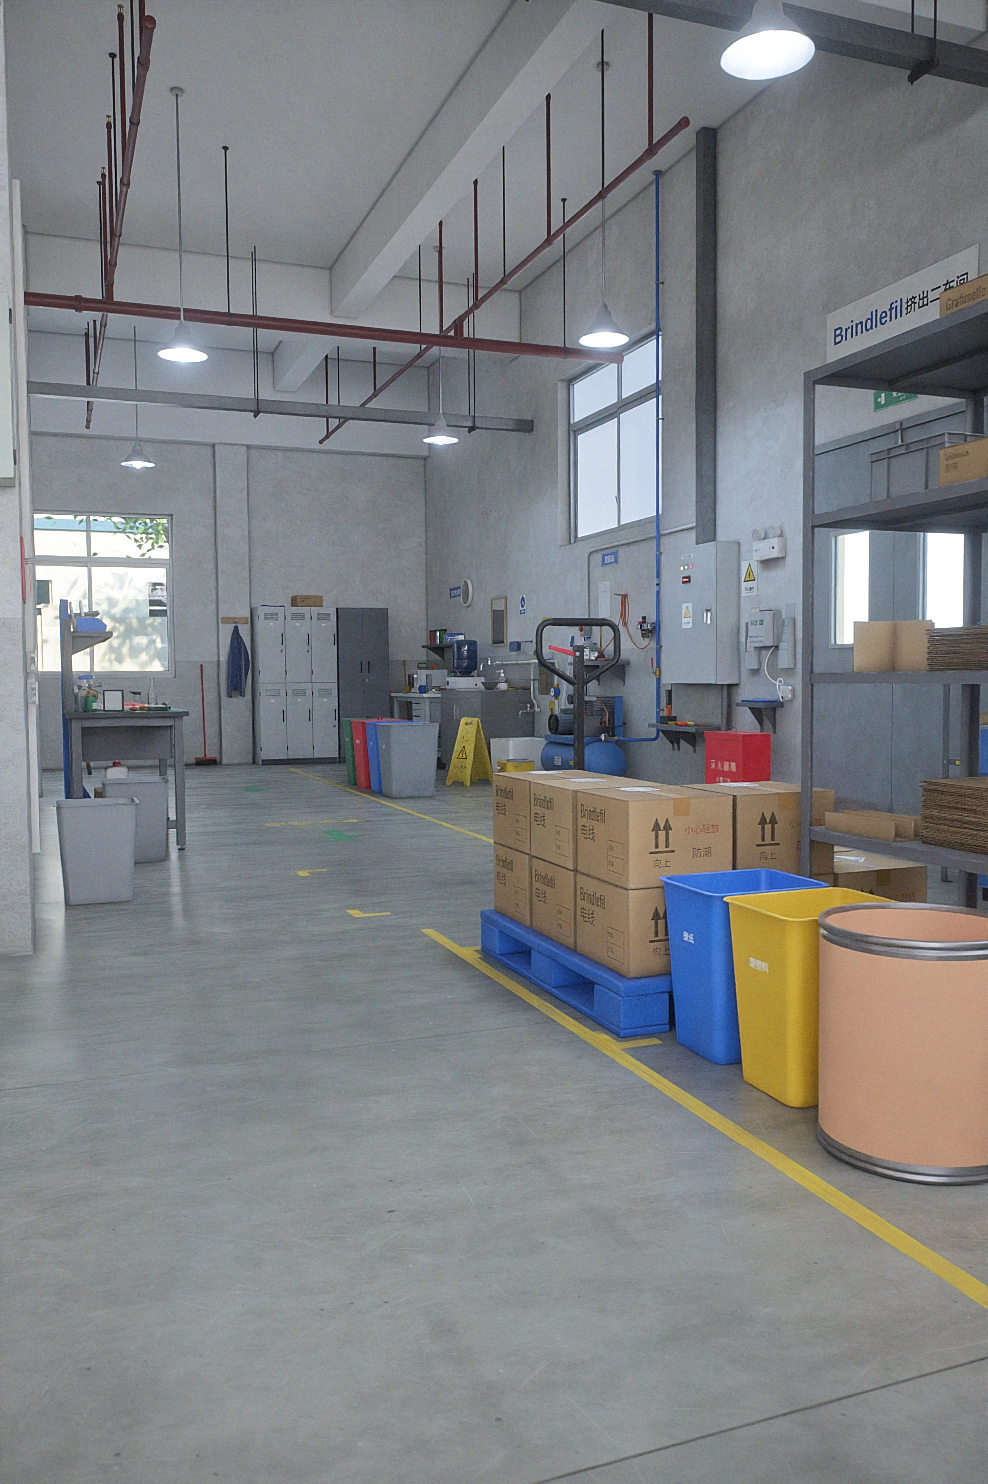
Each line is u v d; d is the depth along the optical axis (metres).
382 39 6.779
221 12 6.491
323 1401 1.567
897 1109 2.229
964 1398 1.562
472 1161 2.341
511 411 11.520
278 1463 1.444
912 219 6.181
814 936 2.566
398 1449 1.468
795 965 2.563
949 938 2.530
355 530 13.885
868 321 6.522
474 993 3.587
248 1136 2.479
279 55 6.943
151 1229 2.063
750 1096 2.689
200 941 4.333
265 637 13.114
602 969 3.280
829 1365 1.639
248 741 13.432
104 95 7.400
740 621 7.821
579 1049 3.039
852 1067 2.291
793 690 7.286
